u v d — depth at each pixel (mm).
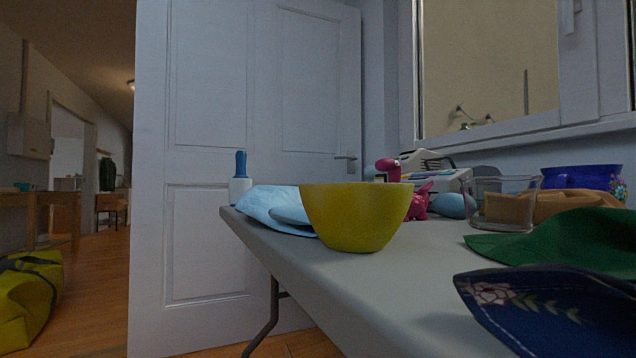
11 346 842
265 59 975
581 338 70
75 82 2645
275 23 997
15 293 911
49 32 1804
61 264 1348
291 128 1005
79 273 1666
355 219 156
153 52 843
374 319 89
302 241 213
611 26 526
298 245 198
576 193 320
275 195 325
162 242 836
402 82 1035
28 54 1902
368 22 1147
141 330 805
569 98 569
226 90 923
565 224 153
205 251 881
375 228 159
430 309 92
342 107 1087
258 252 247
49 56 2130
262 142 960
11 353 852
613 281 67
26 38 1877
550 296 80
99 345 896
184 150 867
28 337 883
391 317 87
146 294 813
